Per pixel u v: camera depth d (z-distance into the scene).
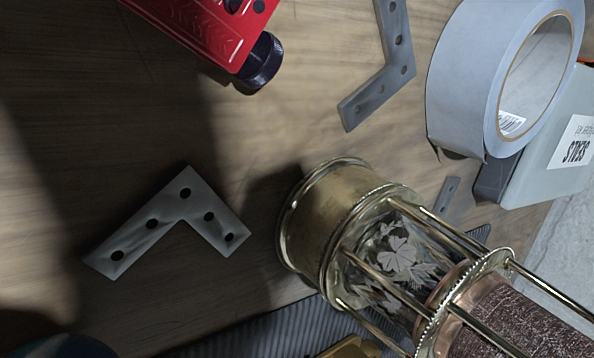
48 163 0.151
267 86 0.196
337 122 0.236
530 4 0.231
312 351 0.327
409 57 0.244
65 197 0.160
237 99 0.189
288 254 0.248
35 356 0.153
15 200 0.149
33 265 0.164
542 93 0.301
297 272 0.271
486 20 0.241
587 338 0.167
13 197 0.148
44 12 0.130
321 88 0.217
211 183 0.200
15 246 0.156
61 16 0.134
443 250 0.200
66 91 0.144
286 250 0.247
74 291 0.180
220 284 0.235
